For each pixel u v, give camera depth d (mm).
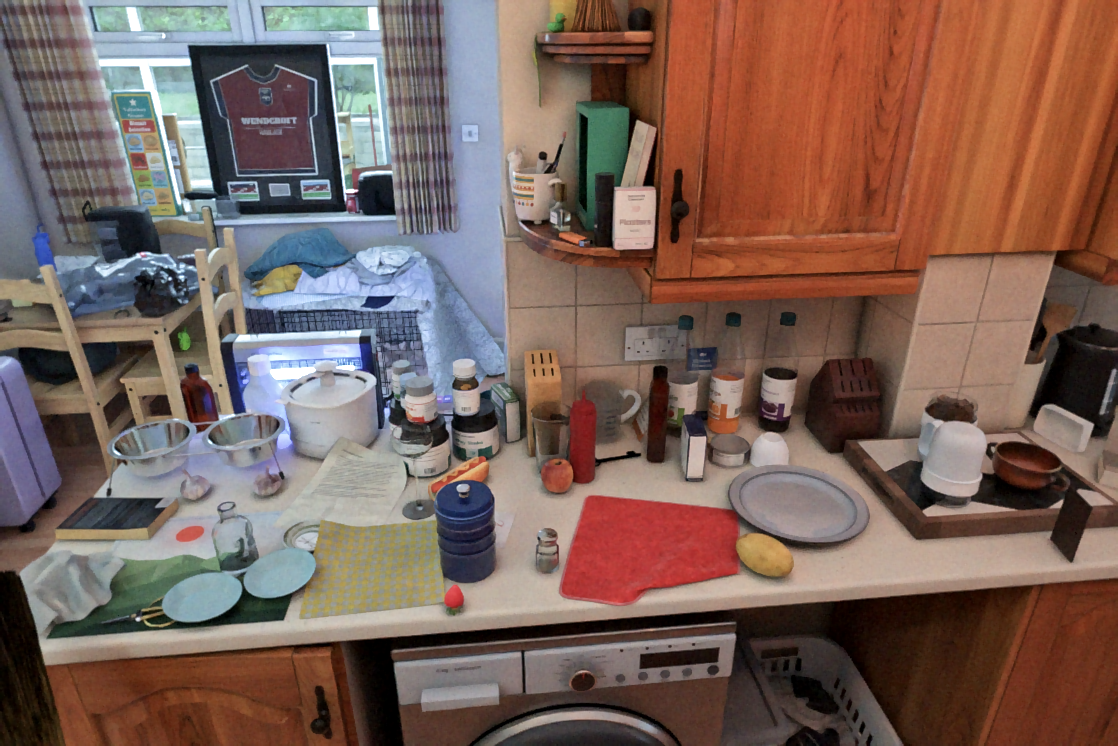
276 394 1721
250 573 1233
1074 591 1323
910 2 1121
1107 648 1403
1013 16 1240
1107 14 1255
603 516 1405
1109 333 1662
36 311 2985
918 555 1298
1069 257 1484
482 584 1234
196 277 3279
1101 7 1249
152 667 1151
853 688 1912
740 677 1698
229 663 1152
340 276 3542
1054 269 1710
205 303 2989
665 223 1226
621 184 1322
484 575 1241
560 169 1498
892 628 1785
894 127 1201
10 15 3271
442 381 3708
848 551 1309
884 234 1282
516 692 1245
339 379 1666
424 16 3444
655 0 1172
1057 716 1475
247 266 4003
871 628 1886
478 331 4097
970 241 1409
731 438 1616
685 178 1197
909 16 1130
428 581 1239
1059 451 1624
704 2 1088
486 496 1212
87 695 1173
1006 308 1506
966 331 1519
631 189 1207
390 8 3437
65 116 3465
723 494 1476
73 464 3300
